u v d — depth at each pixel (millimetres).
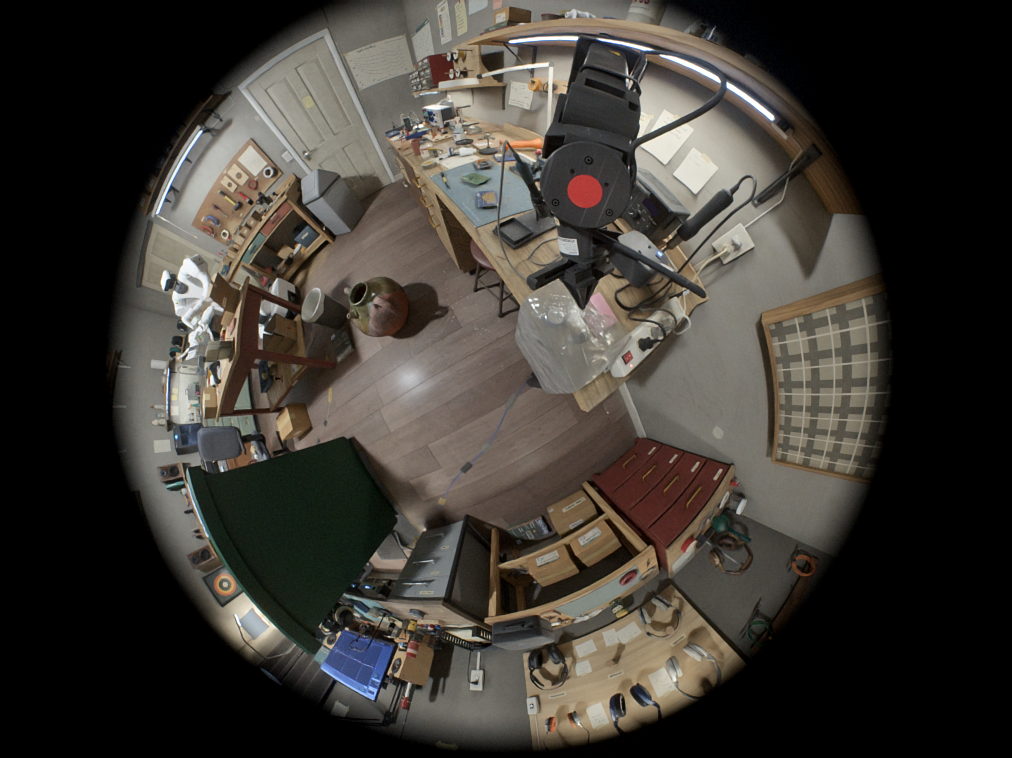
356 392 1086
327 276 1223
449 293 1188
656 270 96
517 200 382
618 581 262
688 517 282
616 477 828
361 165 941
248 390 918
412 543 913
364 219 1326
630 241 110
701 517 233
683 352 508
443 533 798
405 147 458
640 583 245
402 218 1305
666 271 89
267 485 239
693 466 467
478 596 416
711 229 194
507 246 360
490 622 227
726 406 331
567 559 506
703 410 458
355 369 1108
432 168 420
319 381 1086
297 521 271
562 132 62
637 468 771
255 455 486
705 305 337
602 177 63
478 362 1128
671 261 372
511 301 1184
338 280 1213
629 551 482
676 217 181
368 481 913
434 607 245
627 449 1053
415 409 1082
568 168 65
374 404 1078
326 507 481
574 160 60
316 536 303
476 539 862
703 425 465
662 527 338
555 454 1055
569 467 1041
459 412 1086
